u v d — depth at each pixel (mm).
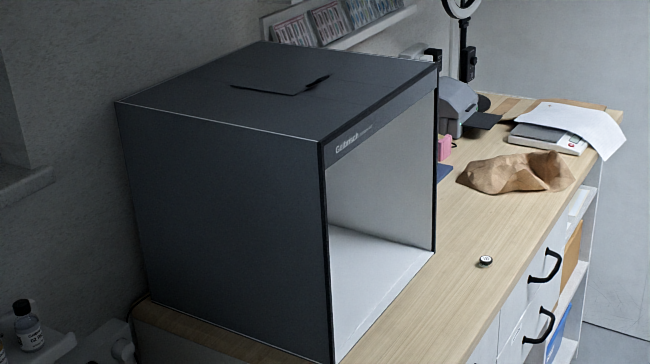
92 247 1274
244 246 1165
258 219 1122
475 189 1716
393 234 1504
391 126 1398
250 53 1403
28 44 1085
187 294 1298
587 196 2182
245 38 1526
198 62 1416
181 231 1234
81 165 1217
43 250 1184
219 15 1441
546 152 1701
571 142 1882
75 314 1271
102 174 1261
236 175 1108
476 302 1319
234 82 1250
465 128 1983
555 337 2258
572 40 2311
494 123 1964
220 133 1090
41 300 1201
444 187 1733
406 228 1480
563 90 2393
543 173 1716
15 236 1133
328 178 1535
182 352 1337
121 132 1211
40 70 1112
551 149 1879
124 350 1300
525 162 1766
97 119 1227
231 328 1271
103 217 1283
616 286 2570
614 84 2293
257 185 1093
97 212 1268
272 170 1064
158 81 1333
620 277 2548
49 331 1177
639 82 2249
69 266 1238
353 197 1521
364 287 1363
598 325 2674
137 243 1369
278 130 1044
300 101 1148
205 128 1102
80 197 1229
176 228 1238
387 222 1500
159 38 1313
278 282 1157
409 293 1354
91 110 1212
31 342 1119
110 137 1260
